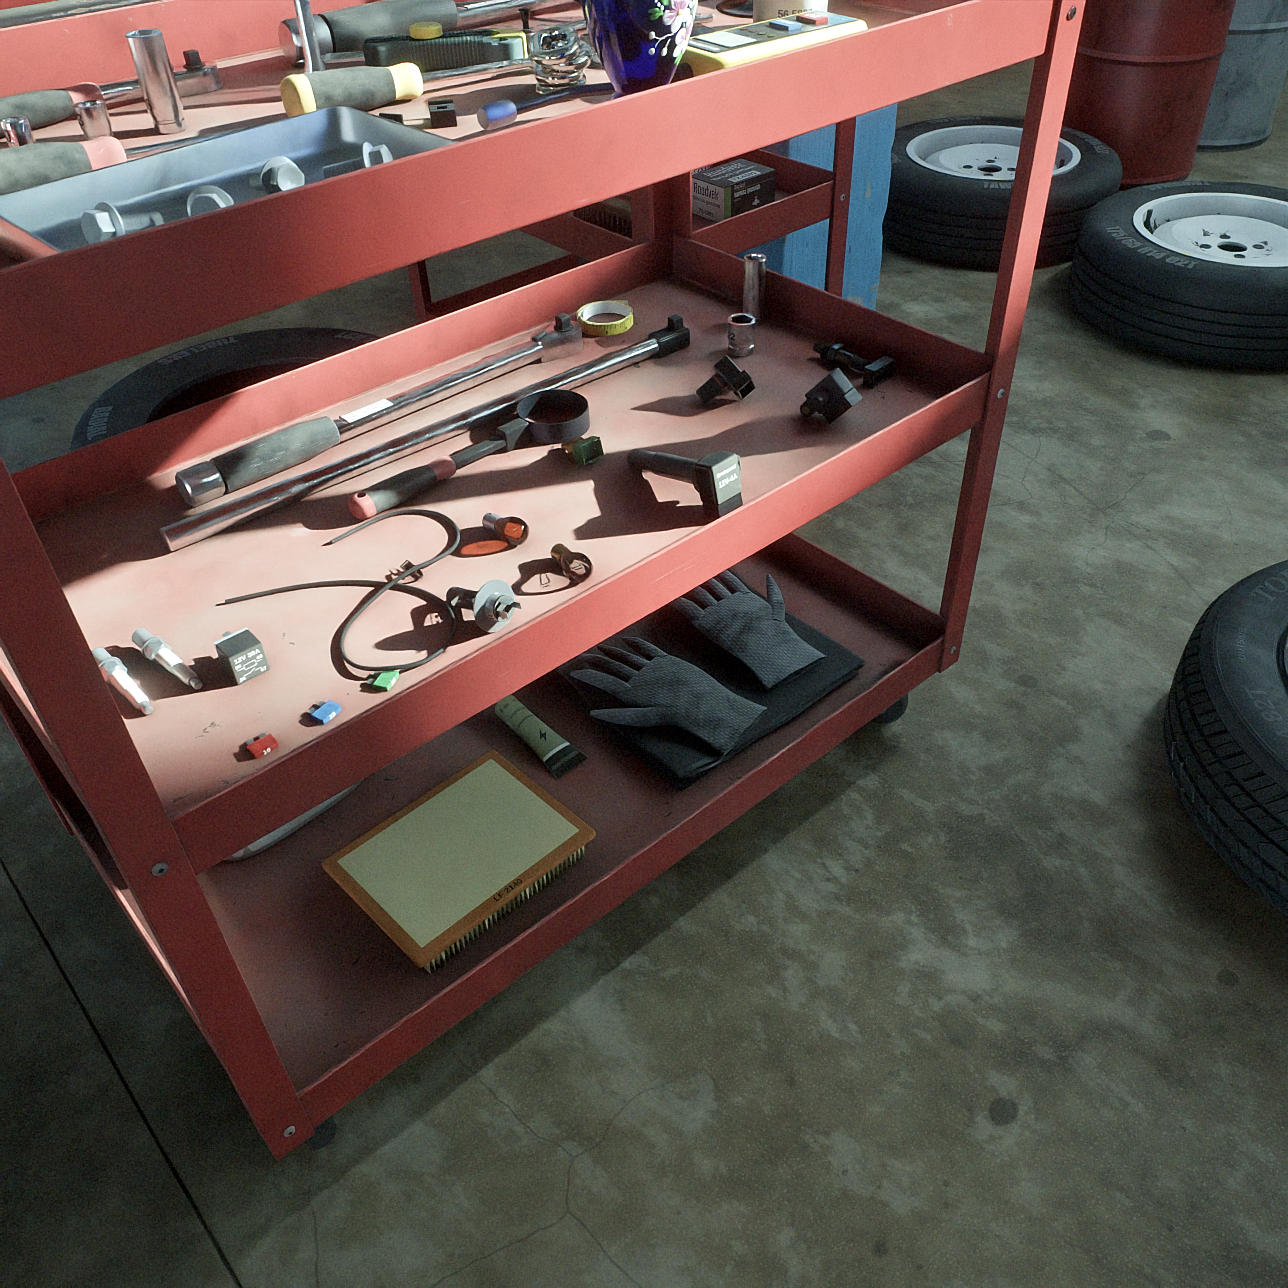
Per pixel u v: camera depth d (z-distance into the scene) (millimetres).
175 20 923
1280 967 1163
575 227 1592
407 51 904
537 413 1166
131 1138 1061
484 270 2604
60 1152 1053
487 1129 1058
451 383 1179
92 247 509
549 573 957
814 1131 1047
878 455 1032
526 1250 975
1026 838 1301
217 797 707
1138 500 1815
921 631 1380
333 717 831
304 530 1017
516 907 1105
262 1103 876
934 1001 1146
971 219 2446
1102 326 2242
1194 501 1809
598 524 1010
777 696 1305
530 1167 1030
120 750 639
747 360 1242
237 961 1068
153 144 746
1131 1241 966
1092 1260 956
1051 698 1475
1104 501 1816
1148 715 1446
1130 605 1615
